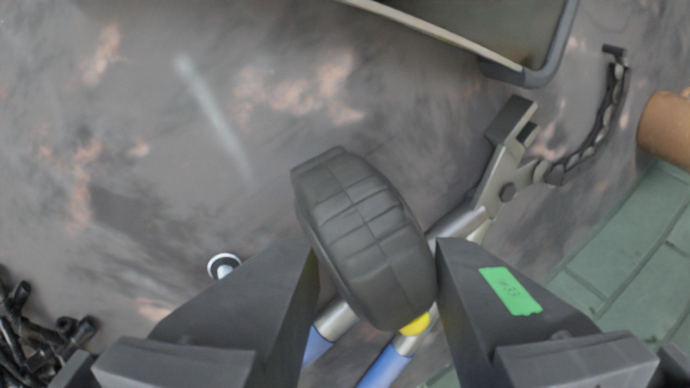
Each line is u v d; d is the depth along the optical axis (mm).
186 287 132
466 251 119
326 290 185
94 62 73
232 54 103
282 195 142
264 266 98
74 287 95
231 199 129
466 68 166
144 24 79
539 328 77
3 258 64
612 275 347
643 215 382
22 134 61
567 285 359
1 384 50
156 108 95
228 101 111
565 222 325
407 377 298
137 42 81
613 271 349
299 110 129
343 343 217
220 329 67
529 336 74
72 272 93
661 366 64
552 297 91
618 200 399
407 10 98
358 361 238
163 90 94
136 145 96
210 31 95
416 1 98
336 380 235
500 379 58
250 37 104
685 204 368
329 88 132
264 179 134
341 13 118
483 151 203
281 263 101
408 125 163
